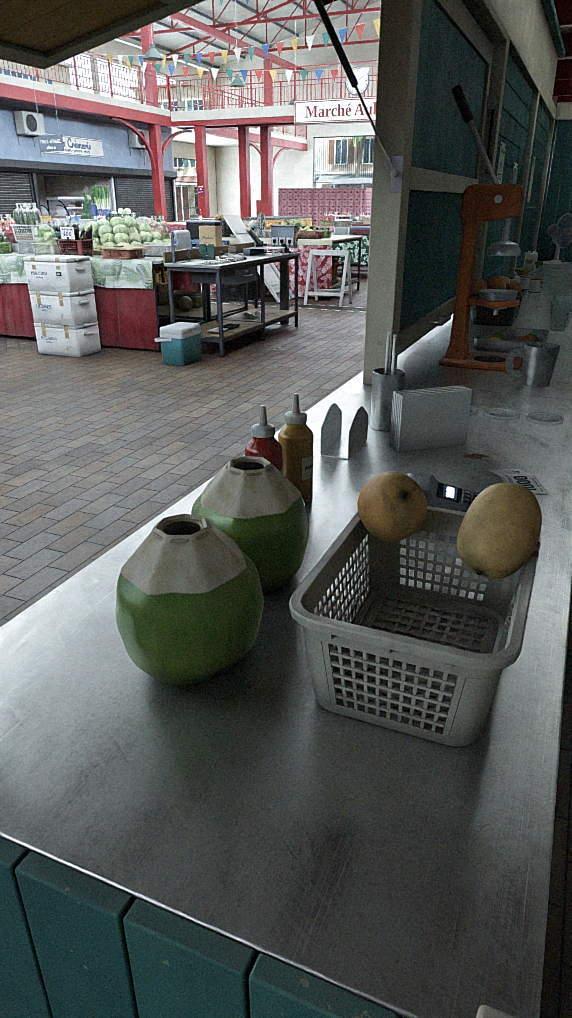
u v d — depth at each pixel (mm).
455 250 2790
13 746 639
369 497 744
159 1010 518
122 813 569
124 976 518
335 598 744
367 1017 427
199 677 698
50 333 6575
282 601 871
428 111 2018
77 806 575
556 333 2660
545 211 5812
